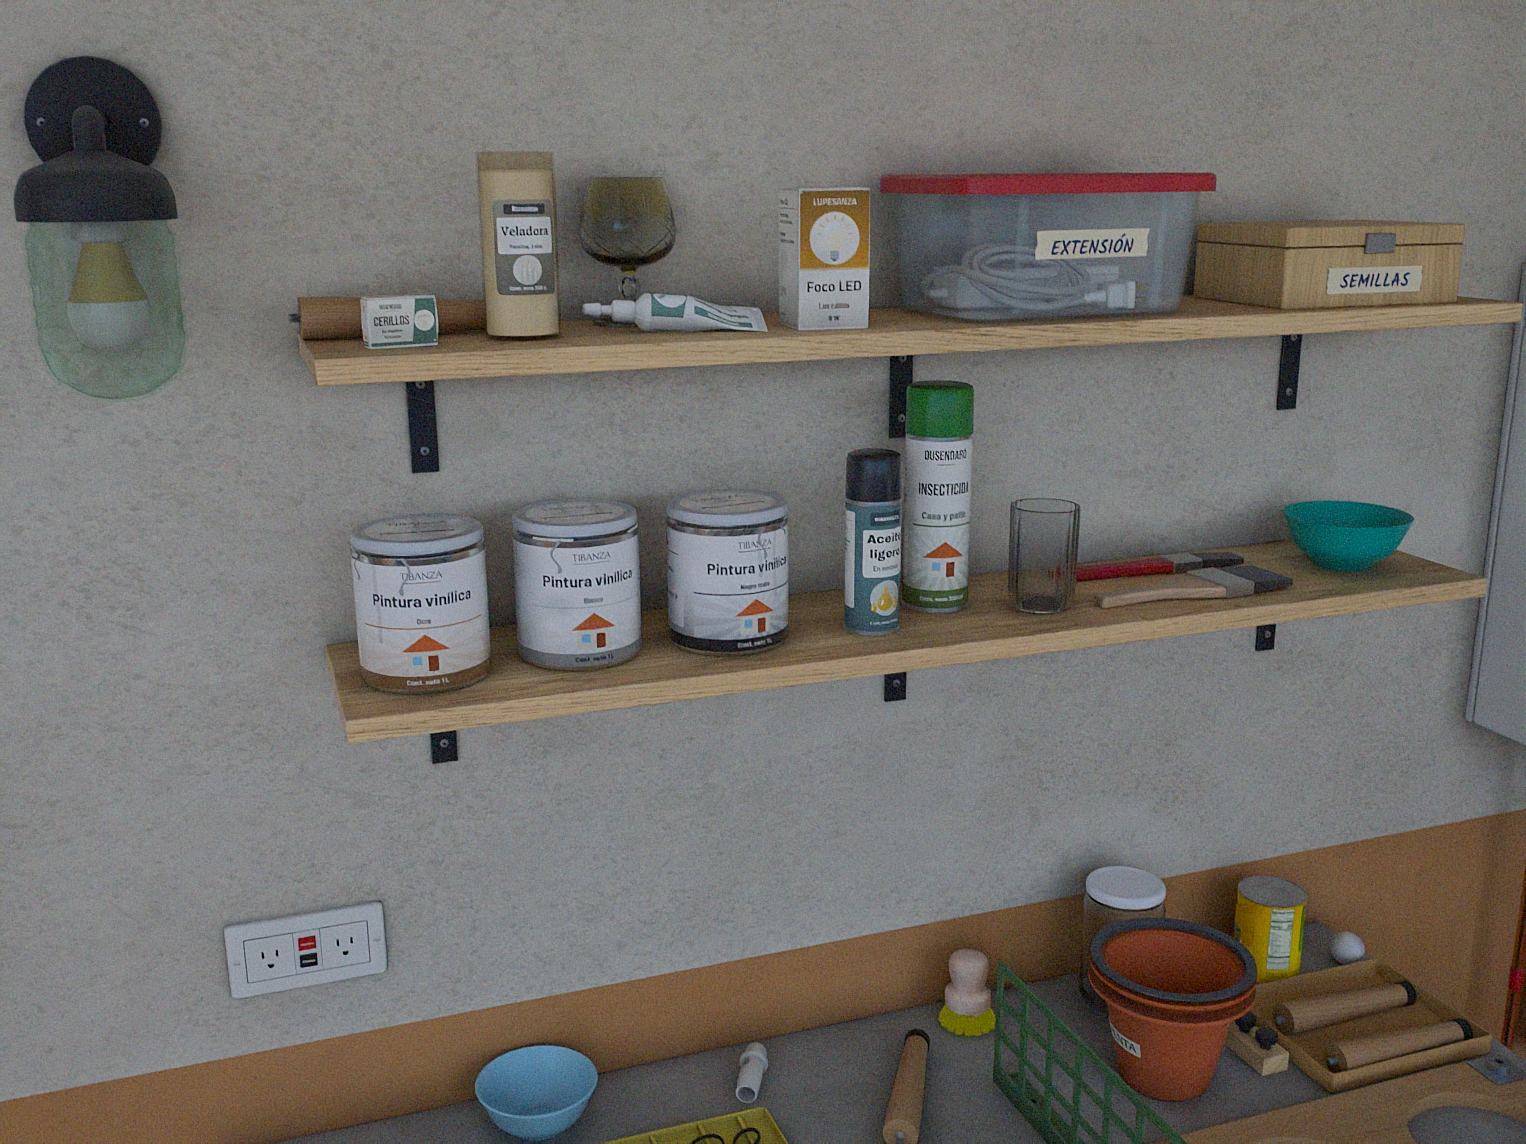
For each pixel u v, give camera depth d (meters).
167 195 1.097
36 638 1.251
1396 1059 1.518
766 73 1.344
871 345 1.217
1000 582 1.512
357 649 1.316
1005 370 1.503
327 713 1.352
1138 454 1.582
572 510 1.276
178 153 1.197
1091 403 1.547
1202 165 1.522
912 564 1.410
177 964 1.362
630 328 1.264
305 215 1.241
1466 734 1.851
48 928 1.314
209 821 1.340
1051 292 1.305
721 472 1.425
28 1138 1.355
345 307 1.186
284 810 1.361
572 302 1.335
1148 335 1.305
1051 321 1.294
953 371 1.483
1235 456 1.626
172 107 1.187
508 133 1.280
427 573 1.172
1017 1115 1.468
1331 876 1.832
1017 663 1.596
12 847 1.286
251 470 1.277
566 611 1.235
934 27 1.388
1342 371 1.647
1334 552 1.522
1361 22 1.544
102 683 1.278
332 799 1.374
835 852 1.576
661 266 1.355
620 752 1.462
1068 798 1.664
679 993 1.553
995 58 1.416
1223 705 1.707
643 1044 1.554
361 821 1.388
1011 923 1.680
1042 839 1.666
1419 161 1.613
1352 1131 1.414
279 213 1.234
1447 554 1.767
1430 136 1.609
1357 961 1.725
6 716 1.258
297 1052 1.424
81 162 1.065
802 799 1.546
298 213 1.239
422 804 1.405
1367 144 1.584
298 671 1.333
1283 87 1.532
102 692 1.280
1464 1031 1.560
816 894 1.581
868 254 1.237
